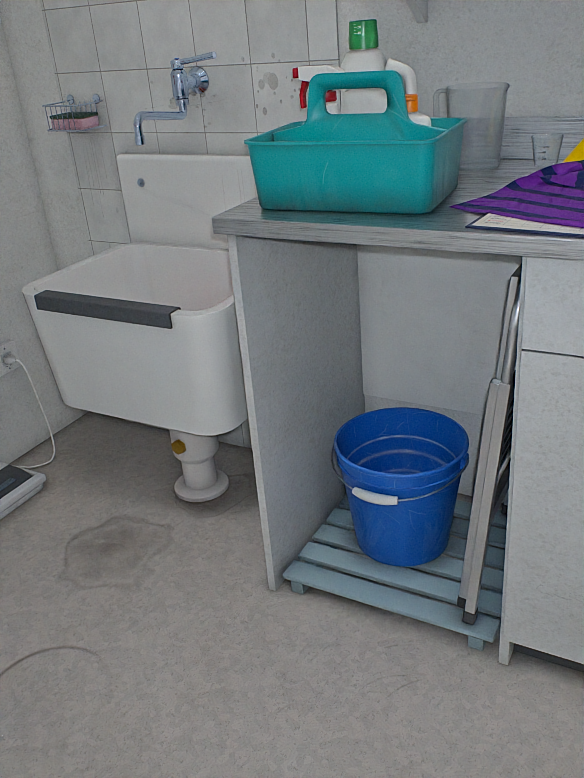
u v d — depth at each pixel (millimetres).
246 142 1245
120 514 1997
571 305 1076
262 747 1332
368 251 1778
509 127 1504
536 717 1343
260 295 1433
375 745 1318
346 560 1698
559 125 1459
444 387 1837
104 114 1978
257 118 1771
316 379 1703
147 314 1560
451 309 1740
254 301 1418
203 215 1927
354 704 1398
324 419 1774
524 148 1508
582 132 1445
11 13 1993
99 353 1708
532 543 1281
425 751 1300
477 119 1527
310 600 1652
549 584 1300
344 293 1765
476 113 1540
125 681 1489
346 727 1355
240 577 1737
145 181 1969
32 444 2344
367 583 1625
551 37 1418
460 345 1768
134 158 1956
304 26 1624
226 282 1947
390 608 1557
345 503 1892
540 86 1462
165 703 1433
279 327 1517
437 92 1559
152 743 1356
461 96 1540
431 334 1792
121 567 1802
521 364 1151
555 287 1076
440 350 1799
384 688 1426
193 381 1609
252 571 1753
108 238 2159
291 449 1647
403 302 1791
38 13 1952
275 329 1504
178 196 1939
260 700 1423
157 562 1808
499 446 1292
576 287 1061
